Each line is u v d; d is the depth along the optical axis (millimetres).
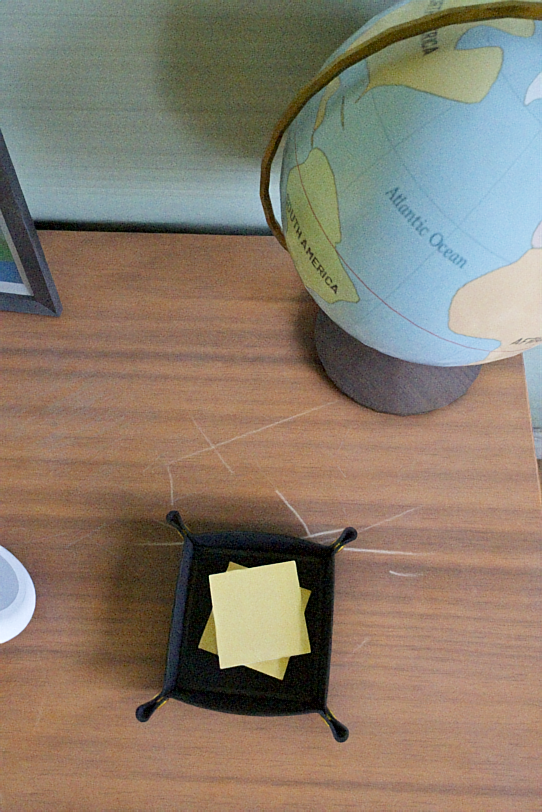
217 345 657
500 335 392
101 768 511
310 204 391
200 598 557
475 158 330
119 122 596
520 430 619
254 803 501
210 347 656
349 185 363
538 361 1025
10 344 658
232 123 593
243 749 515
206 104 574
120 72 545
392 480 601
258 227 733
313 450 613
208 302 676
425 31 335
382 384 617
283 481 601
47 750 516
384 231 359
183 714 525
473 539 579
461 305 371
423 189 341
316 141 381
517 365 646
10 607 504
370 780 507
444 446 614
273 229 491
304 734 519
